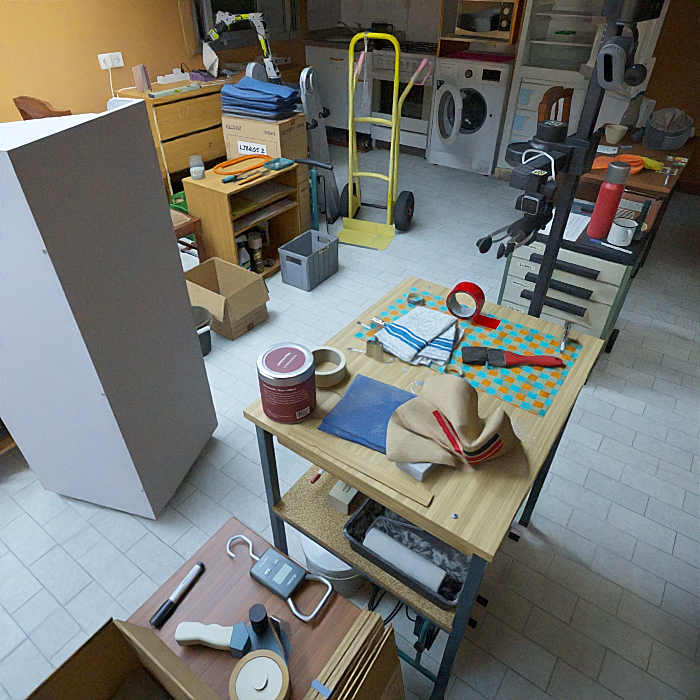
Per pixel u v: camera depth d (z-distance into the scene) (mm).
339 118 4869
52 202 1011
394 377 1096
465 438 857
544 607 1442
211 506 1704
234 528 1095
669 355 2360
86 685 771
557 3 3780
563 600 1458
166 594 981
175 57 3696
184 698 728
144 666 857
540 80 3694
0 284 1120
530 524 1653
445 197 3909
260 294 2445
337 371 1058
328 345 1186
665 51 3650
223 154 3817
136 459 1443
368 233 3383
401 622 1408
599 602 1453
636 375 2246
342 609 959
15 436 1524
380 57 4340
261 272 2860
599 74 1244
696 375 2247
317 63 4709
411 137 4533
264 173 2587
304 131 2964
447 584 1055
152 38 3507
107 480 1533
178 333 1546
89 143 1078
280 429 975
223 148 3796
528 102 3816
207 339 2303
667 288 2839
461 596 915
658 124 2406
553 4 3775
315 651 901
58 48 3061
